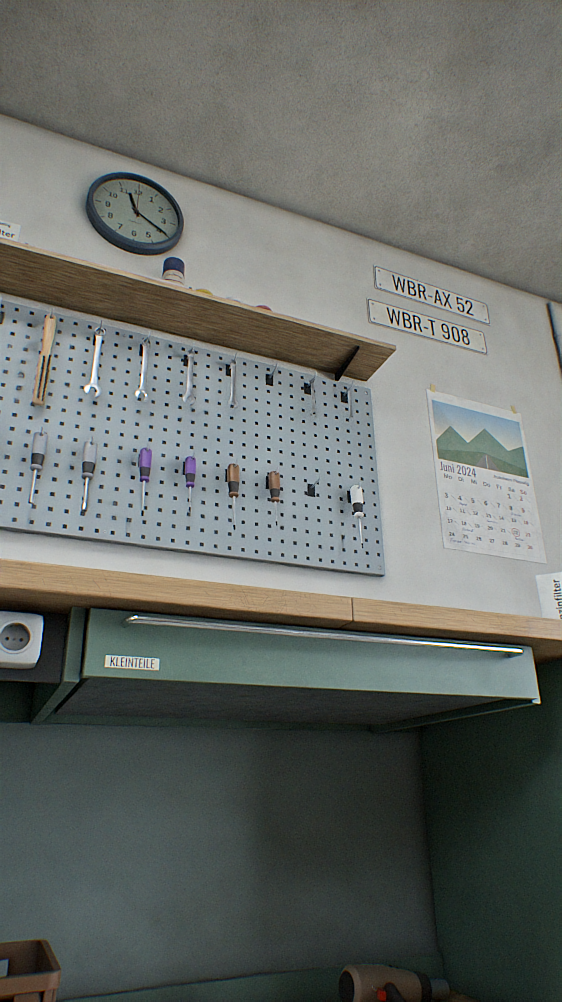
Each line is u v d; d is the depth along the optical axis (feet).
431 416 7.567
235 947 4.756
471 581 6.902
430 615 3.690
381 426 7.209
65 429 5.638
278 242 7.644
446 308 8.392
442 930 5.213
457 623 3.743
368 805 5.552
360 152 7.204
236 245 7.360
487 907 4.813
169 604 3.135
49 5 5.837
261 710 4.416
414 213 7.970
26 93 6.545
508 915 4.622
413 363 7.785
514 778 4.759
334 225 8.118
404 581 6.561
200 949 4.664
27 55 6.217
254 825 5.125
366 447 6.900
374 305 7.875
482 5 5.897
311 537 6.219
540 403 8.451
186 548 5.675
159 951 4.561
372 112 6.786
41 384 5.569
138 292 6.001
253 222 7.604
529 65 6.383
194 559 5.759
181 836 4.889
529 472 7.874
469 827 5.106
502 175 7.501
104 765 4.862
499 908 4.707
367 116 6.825
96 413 5.811
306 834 5.258
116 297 6.054
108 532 5.451
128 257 6.699
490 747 5.028
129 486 5.678
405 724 5.173
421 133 7.010
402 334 7.897
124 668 3.070
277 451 6.431
